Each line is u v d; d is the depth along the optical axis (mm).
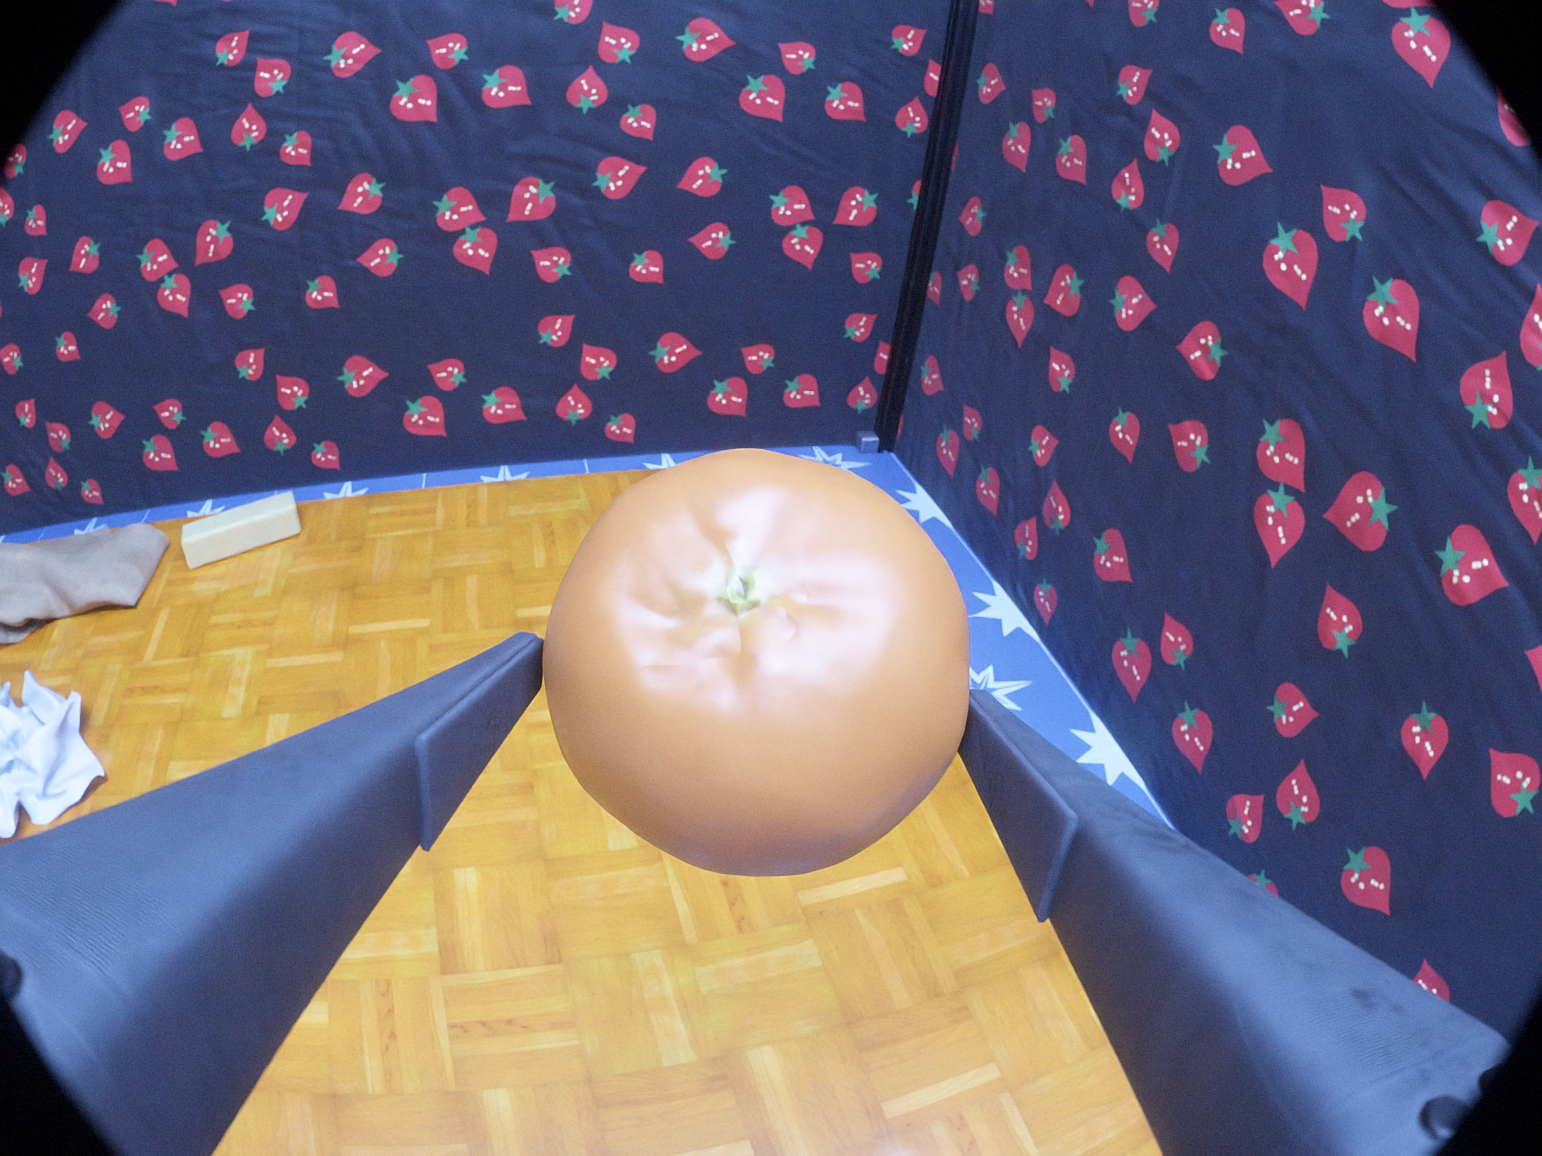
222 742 431
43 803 342
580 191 605
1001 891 436
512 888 400
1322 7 257
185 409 581
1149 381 479
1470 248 228
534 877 408
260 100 446
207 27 380
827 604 96
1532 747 222
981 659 605
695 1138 302
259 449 638
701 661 94
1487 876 239
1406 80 227
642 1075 326
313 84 458
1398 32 217
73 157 383
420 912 375
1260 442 394
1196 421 443
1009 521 663
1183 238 422
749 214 664
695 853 100
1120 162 459
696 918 404
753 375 771
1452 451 266
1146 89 414
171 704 444
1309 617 370
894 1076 338
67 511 574
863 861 446
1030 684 589
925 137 658
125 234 456
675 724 92
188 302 524
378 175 533
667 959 381
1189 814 470
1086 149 489
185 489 626
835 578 96
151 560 542
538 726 496
